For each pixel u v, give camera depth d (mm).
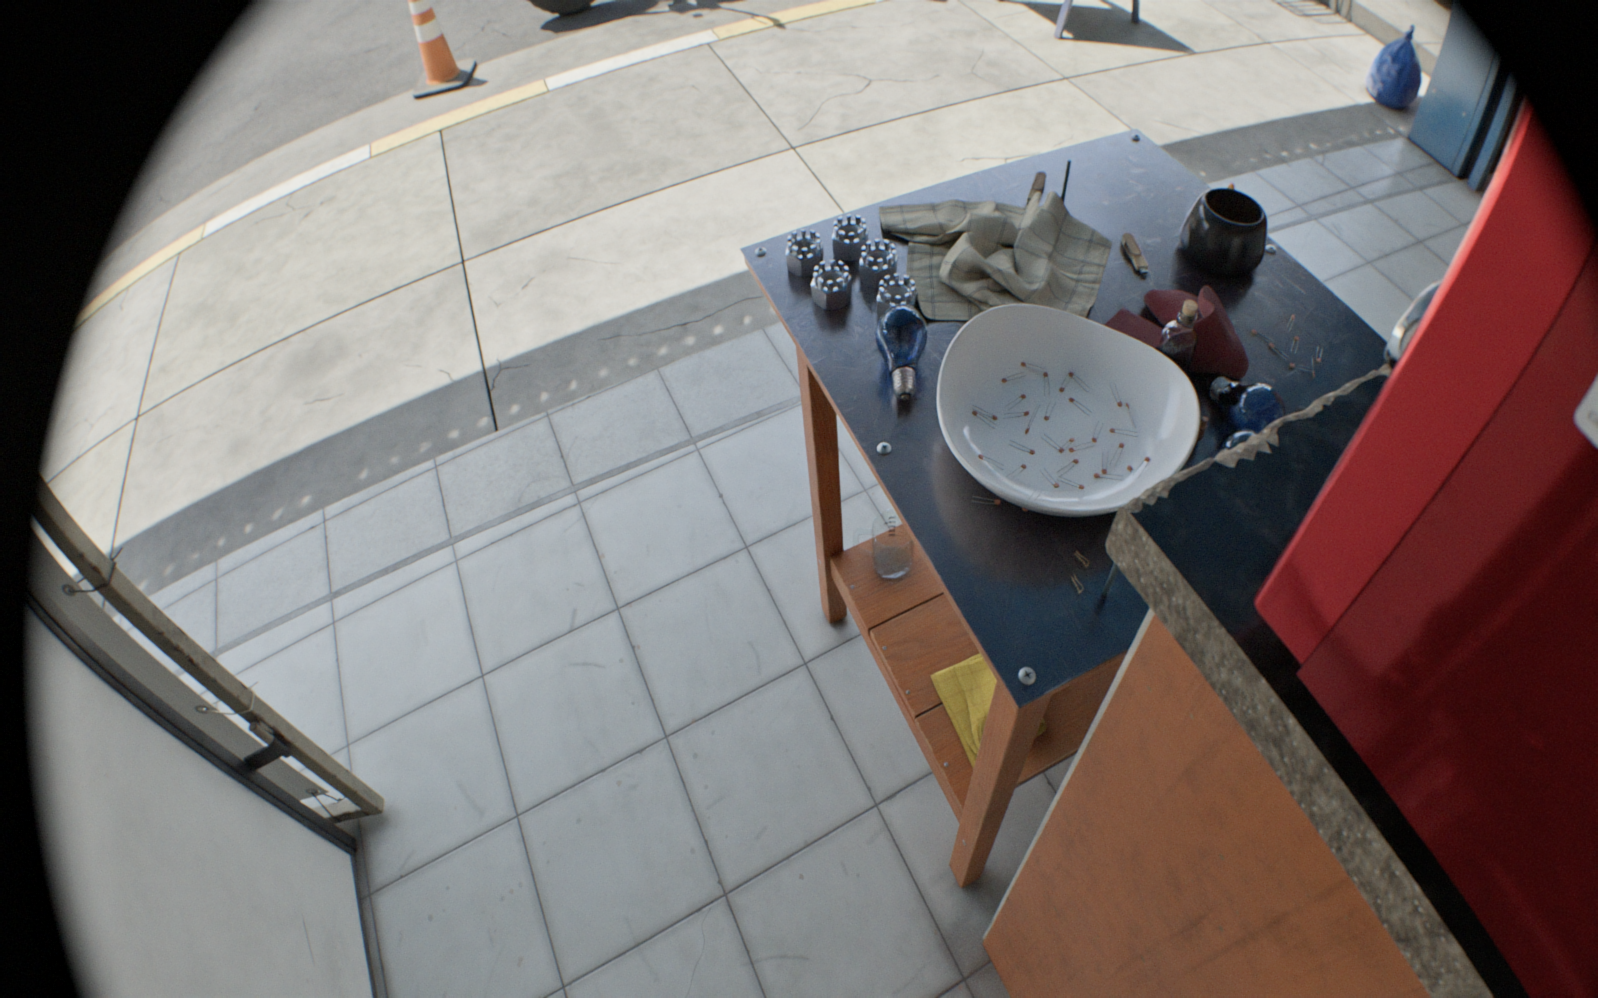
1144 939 676
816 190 2393
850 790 1407
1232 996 563
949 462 778
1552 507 219
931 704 1247
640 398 1936
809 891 1320
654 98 2783
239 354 2148
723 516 1736
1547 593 230
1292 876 446
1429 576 275
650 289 2162
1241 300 902
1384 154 2545
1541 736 249
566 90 2873
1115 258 944
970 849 1154
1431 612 280
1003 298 878
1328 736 365
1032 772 1184
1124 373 803
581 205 2413
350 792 1306
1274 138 2566
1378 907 356
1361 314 2058
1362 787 351
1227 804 485
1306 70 2891
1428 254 2223
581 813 1400
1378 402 270
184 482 1883
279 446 1923
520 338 2081
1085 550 719
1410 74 2617
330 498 1816
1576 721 233
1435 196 2413
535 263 2260
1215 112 2655
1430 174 2492
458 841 1378
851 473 1789
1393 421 266
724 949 1276
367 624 1623
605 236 2312
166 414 2038
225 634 1624
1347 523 304
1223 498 440
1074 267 931
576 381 1979
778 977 1252
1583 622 220
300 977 1034
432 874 1348
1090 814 686
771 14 3152
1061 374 823
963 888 1315
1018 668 659
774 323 2065
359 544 1736
